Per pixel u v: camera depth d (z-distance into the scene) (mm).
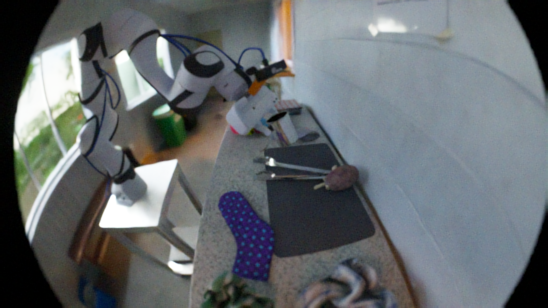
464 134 131
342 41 434
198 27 3231
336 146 631
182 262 772
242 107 386
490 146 85
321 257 292
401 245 266
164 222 473
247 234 337
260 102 438
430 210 200
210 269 266
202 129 2707
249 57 4046
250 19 3386
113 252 784
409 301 165
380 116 340
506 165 57
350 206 391
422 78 194
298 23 887
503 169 62
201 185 1620
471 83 101
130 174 464
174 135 2148
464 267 91
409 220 253
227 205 403
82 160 737
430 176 206
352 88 446
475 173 113
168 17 2050
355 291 189
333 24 457
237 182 481
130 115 1566
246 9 3188
